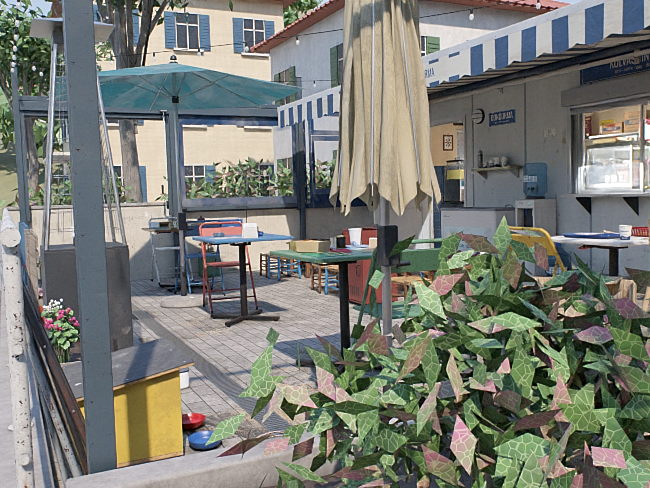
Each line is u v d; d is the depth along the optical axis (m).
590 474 0.706
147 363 2.773
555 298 1.273
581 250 7.348
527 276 1.349
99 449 1.769
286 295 7.231
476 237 1.232
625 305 1.090
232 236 5.887
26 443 1.685
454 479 0.913
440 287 1.224
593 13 4.258
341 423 1.148
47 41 17.769
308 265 8.696
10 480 2.272
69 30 1.683
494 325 1.129
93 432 1.760
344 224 10.341
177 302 6.586
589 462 0.707
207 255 7.330
